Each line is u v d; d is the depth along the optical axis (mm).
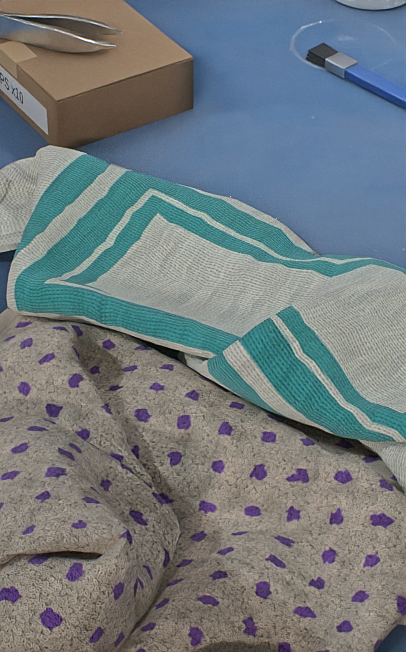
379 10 1032
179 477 684
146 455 689
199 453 687
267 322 698
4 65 927
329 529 657
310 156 901
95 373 738
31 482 601
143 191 823
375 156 901
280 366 689
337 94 952
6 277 815
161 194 823
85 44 912
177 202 819
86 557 578
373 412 677
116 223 808
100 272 785
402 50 992
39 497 590
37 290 758
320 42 1000
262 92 954
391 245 837
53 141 904
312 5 1036
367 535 649
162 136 916
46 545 568
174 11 1030
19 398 700
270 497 674
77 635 559
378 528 648
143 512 638
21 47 924
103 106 901
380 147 908
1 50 922
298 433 690
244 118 931
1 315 778
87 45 912
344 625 622
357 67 964
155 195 822
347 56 972
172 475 684
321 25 1016
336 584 640
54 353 705
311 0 1042
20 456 619
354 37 1005
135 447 692
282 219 854
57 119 888
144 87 910
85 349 749
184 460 686
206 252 800
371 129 923
